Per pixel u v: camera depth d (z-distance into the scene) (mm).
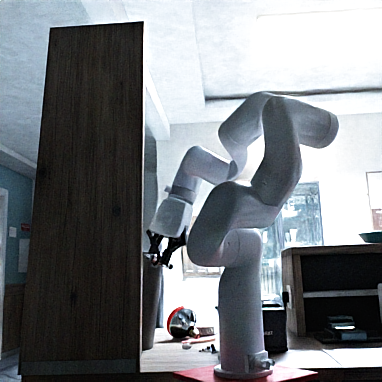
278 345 1272
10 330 5996
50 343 1107
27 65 3530
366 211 4709
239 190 881
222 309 959
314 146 938
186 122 4990
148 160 6569
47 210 1218
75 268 1162
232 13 3195
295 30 3404
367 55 3902
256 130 1010
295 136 850
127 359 1079
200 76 3842
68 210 1214
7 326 5921
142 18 2945
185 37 3201
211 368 1010
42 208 1221
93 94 1324
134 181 1227
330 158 4838
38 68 3587
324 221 4719
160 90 4101
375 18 3280
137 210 1200
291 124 847
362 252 1641
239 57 3852
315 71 4179
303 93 4688
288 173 874
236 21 3299
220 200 884
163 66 3632
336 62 4013
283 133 846
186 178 1236
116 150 1261
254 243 977
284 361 1154
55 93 1334
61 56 1375
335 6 3156
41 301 1141
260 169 908
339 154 4840
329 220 4717
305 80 4369
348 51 3764
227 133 1056
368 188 4744
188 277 4706
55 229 1199
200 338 1542
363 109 4788
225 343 942
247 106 991
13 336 6071
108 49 1371
